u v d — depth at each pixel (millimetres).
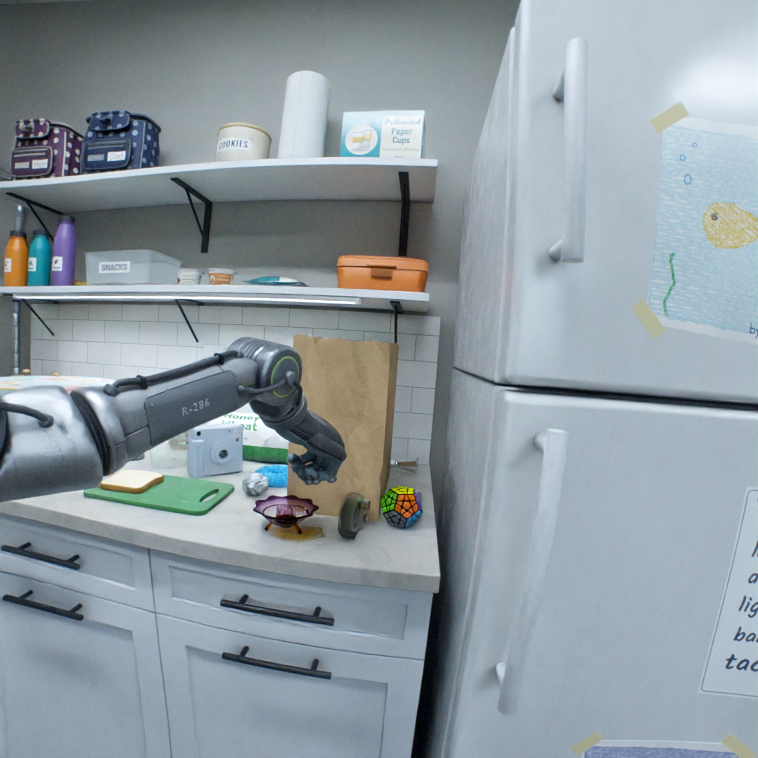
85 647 699
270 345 457
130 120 1007
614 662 446
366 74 1105
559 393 463
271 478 892
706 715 440
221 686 671
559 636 449
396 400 1177
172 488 798
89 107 1200
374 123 943
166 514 693
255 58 1131
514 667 396
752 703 433
